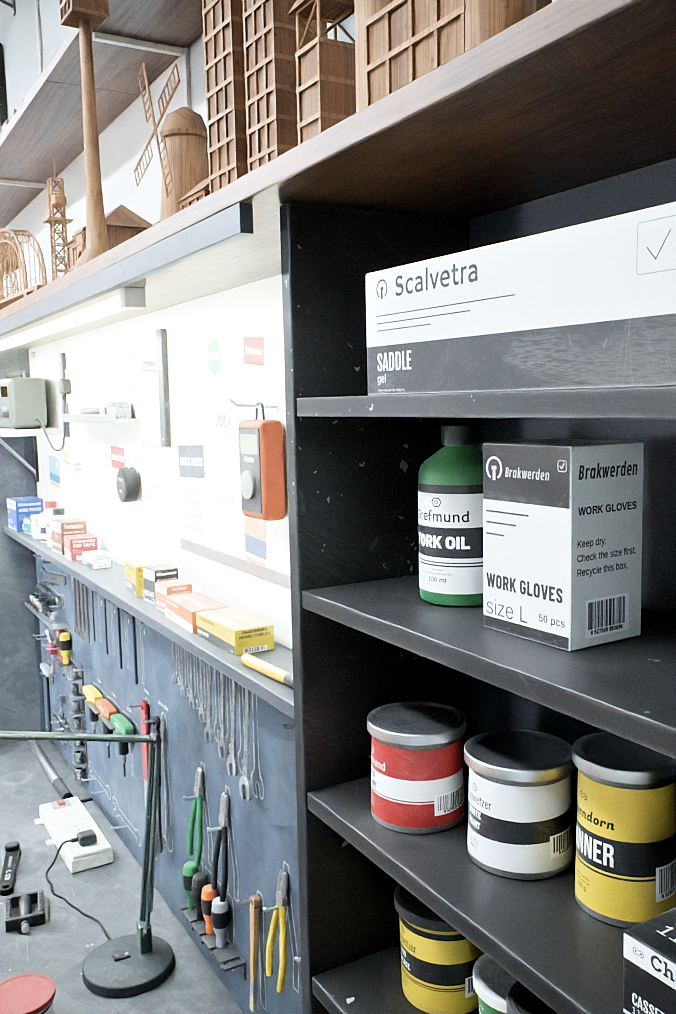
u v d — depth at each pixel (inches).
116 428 75.86
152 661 69.63
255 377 51.14
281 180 27.60
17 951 66.20
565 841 26.80
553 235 20.35
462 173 27.13
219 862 60.04
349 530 32.58
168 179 45.91
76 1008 59.83
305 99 33.53
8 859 78.60
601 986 21.71
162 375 63.44
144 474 70.15
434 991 31.12
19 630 106.19
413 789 29.18
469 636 25.19
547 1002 22.00
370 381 26.85
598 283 19.39
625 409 18.44
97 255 49.55
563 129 22.93
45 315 56.65
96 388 80.30
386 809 29.68
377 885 34.59
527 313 21.22
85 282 47.76
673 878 24.23
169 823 68.89
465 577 28.50
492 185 28.76
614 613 24.22
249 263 43.65
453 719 30.37
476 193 29.82
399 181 27.93
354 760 33.57
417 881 26.67
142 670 72.11
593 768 23.91
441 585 28.77
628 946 20.45
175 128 45.37
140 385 69.37
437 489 28.48
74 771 90.73
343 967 33.97
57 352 91.98
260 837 53.67
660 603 27.48
